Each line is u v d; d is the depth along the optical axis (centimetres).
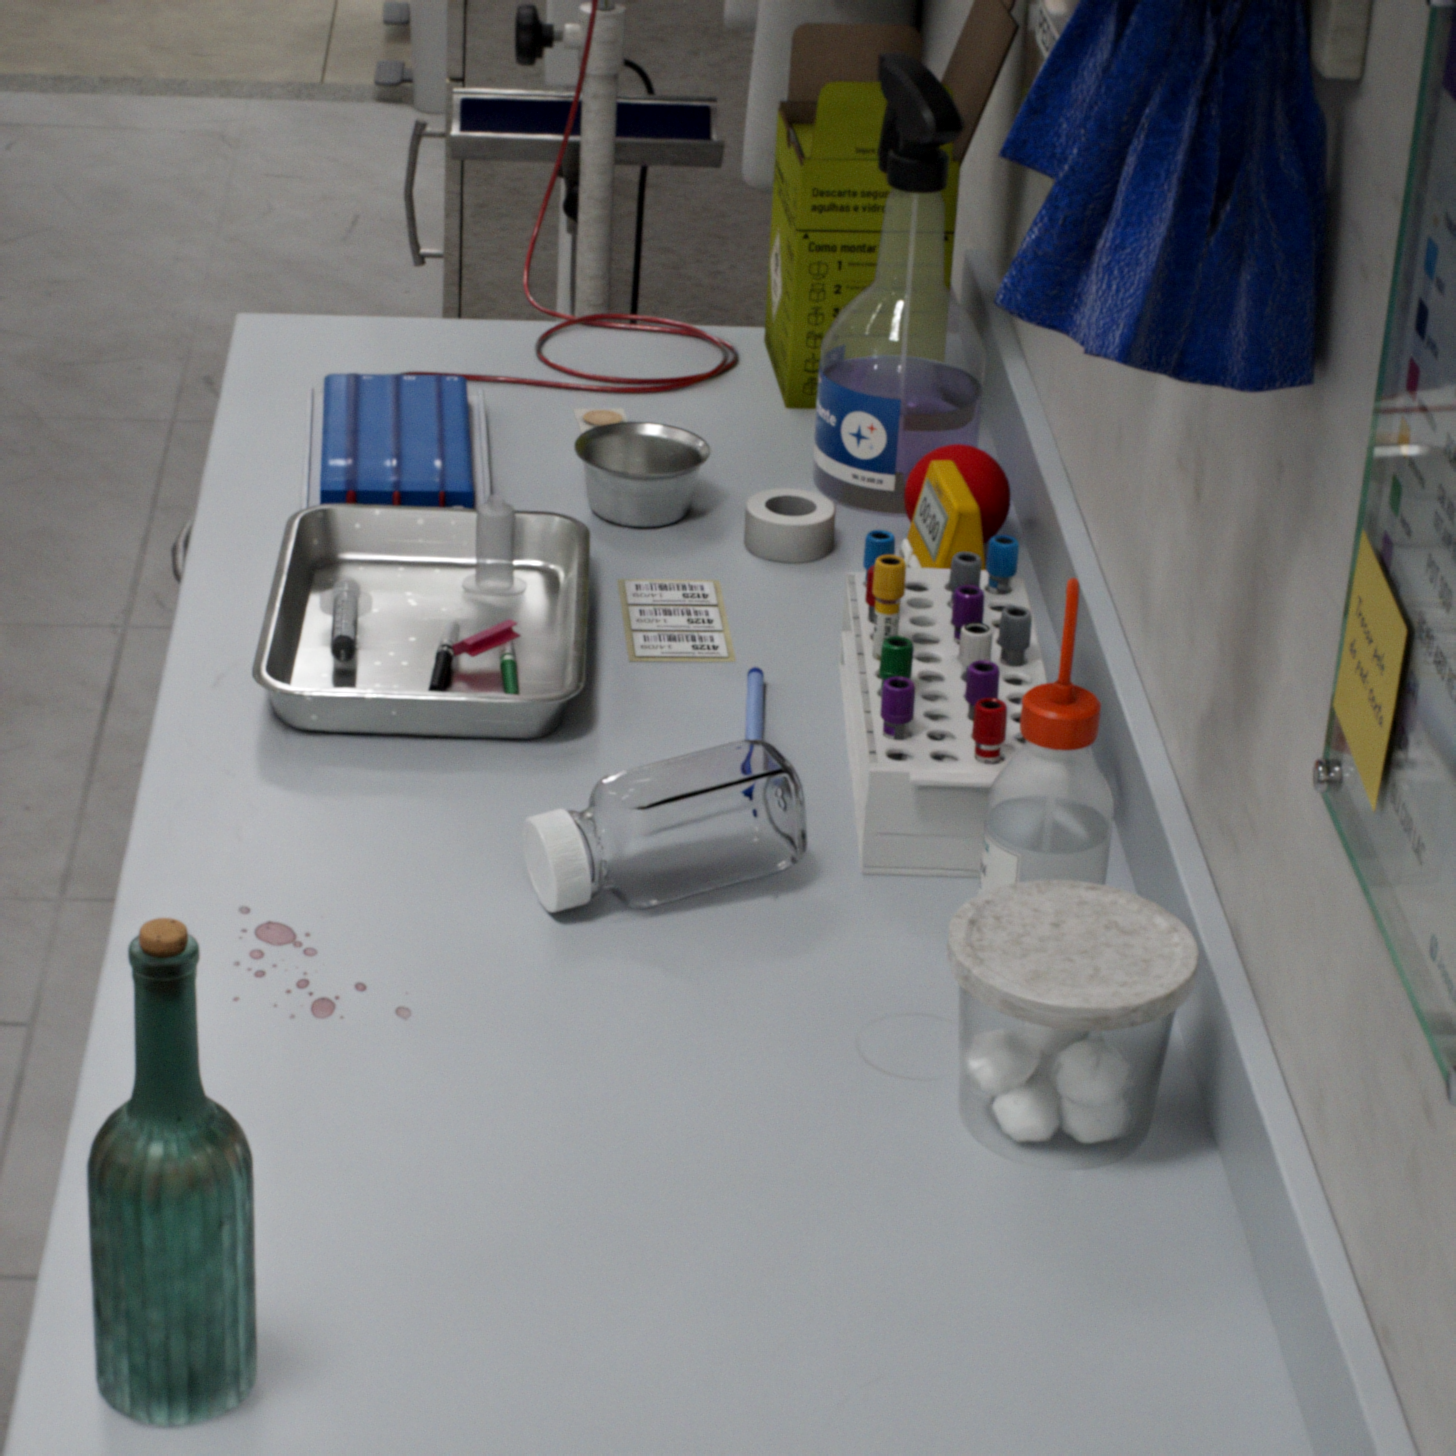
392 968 156.4
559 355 225.7
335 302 474.1
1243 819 149.7
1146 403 173.6
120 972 154.9
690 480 201.0
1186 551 163.0
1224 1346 134.5
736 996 155.8
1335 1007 132.9
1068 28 139.3
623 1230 139.3
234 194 512.7
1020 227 216.1
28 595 386.2
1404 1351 122.0
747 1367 131.8
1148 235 133.6
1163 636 168.1
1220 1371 133.0
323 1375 130.0
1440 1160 118.0
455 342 226.8
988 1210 141.9
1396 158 126.3
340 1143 143.8
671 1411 129.2
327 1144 143.7
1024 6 216.2
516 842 167.4
